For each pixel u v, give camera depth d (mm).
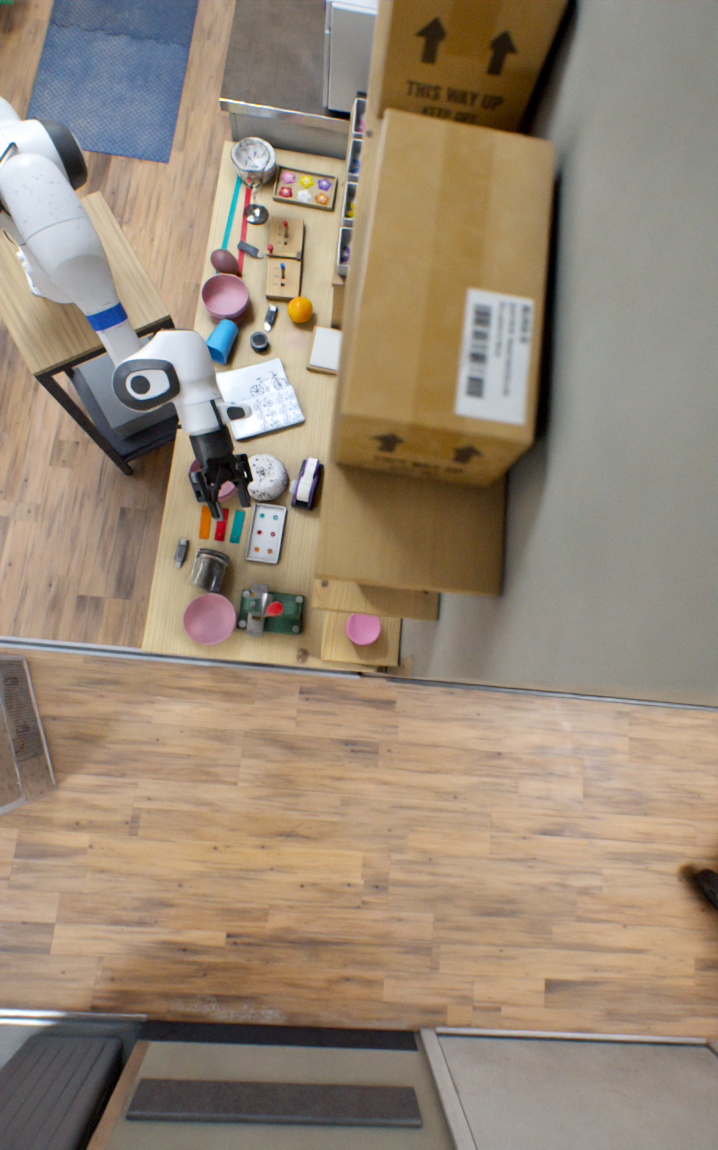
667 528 346
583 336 497
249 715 2190
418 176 564
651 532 362
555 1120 1699
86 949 1999
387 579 622
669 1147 1635
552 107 650
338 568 619
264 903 2080
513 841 2205
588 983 2142
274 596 1488
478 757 2247
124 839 2071
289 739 2189
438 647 927
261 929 2064
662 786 2299
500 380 534
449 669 840
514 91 676
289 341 1633
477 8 597
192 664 2202
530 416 530
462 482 645
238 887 2081
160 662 2191
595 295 482
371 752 2210
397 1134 1590
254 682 2213
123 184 2529
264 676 2220
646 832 2261
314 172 1721
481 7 596
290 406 1581
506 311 547
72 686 2145
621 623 385
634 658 365
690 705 1915
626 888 2216
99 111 2570
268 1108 1616
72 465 2290
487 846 2192
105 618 2199
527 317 548
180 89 2636
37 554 2216
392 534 632
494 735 2268
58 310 1544
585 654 431
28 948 1982
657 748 2324
